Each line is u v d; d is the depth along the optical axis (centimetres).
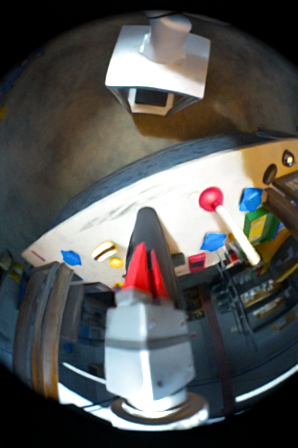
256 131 98.5
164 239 31.4
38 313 32.4
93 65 48.5
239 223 52.5
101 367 203.9
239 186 40.2
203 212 46.6
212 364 165.7
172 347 7.2
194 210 45.7
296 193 27.1
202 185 39.5
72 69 44.2
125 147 115.0
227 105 85.7
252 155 32.4
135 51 17.5
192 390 110.6
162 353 6.1
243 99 76.7
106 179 101.9
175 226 49.7
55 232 46.5
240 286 171.3
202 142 80.9
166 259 26.1
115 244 53.5
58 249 53.8
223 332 230.9
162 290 14.3
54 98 61.9
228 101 82.2
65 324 37.6
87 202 77.2
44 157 102.4
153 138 111.8
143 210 40.5
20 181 110.1
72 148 105.4
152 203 42.4
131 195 39.9
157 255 25.7
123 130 103.5
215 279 337.7
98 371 181.7
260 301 133.0
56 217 97.8
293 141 25.4
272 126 90.9
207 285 365.3
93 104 80.3
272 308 100.9
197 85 29.2
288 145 27.3
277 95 55.4
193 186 39.6
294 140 24.9
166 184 38.6
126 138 109.2
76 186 134.1
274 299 96.9
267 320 102.9
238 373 106.0
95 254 50.1
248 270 151.9
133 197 40.4
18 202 128.6
